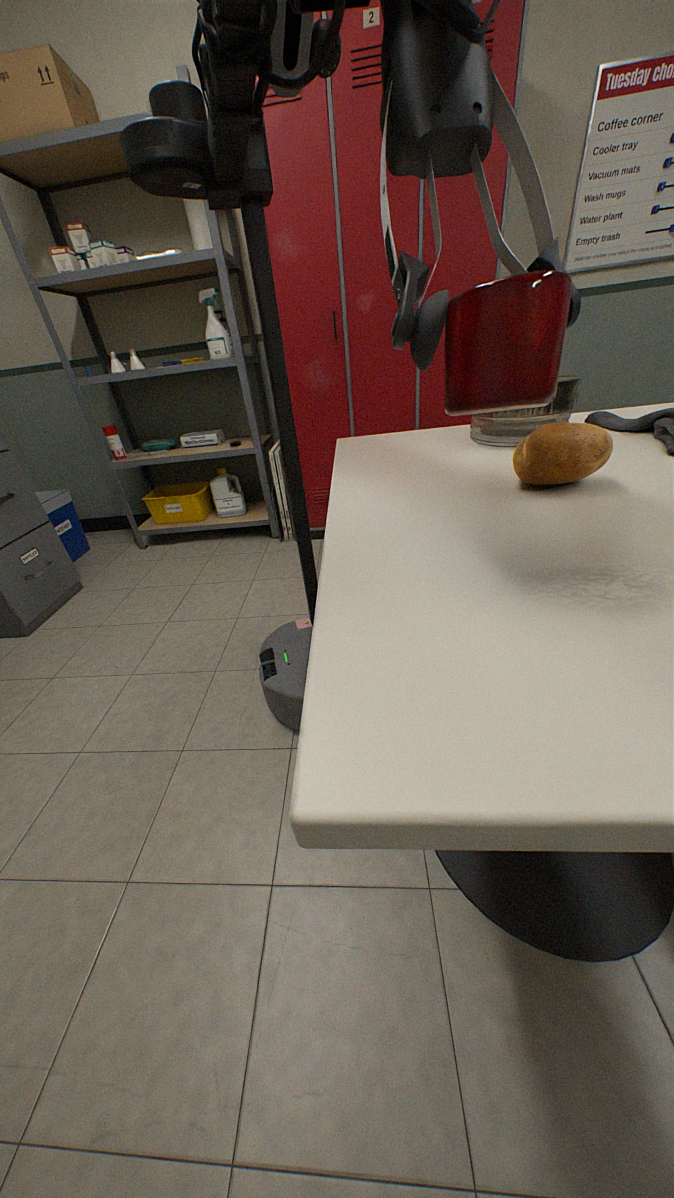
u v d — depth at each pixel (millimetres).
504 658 192
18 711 1227
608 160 1545
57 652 1478
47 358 2066
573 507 339
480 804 134
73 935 708
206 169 582
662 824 124
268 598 1642
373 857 762
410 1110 506
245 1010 601
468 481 432
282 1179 474
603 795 132
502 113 230
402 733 162
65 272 1625
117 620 1628
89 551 2343
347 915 688
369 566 289
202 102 584
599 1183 448
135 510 2538
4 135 1383
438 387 1650
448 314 199
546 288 173
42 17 1433
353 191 1330
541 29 1387
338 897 712
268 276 720
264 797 892
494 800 134
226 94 425
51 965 675
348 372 1637
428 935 653
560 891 671
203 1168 486
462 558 283
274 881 746
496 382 190
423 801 137
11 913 750
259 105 435
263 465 1964
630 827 126
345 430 1768
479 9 1107
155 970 654
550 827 128
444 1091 516
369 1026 573
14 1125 532
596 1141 472
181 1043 579
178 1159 494
